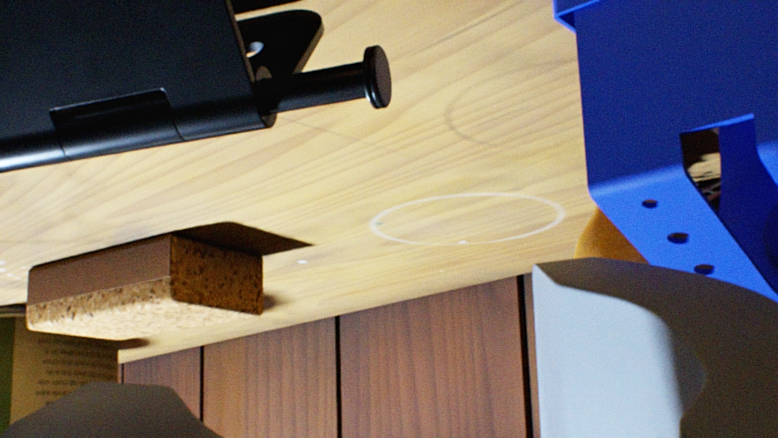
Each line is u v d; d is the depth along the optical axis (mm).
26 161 186
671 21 181
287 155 325
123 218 395
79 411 133
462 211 405
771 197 240
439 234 443
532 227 437
